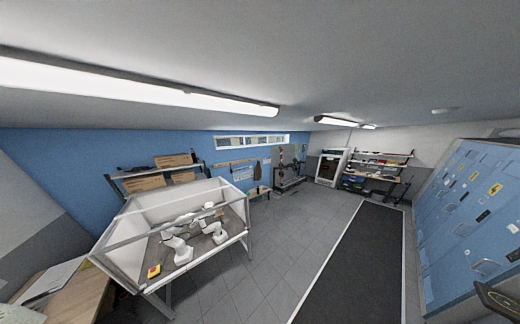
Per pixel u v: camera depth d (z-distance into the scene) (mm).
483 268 746
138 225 1122
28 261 892
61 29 157
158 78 289
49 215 1131
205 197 1696
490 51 231
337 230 2030
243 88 364
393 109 773
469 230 962
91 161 1295
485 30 182
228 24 158
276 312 1107
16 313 581
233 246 1798
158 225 1398
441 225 1307
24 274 850
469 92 478
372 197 2940
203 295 1245
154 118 798
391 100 557
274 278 1373
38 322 637
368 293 1214
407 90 431
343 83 353
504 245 703
